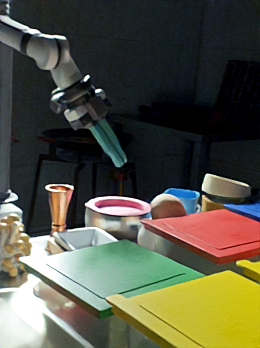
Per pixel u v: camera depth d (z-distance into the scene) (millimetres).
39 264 680
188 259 808
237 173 3547
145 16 3351
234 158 3557
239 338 484
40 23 2913
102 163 2657
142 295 558
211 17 3611
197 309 534
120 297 552
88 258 709
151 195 3732
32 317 705
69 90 983
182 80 3673
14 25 998
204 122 2999
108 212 948
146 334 497
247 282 612
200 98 3753
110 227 942
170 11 3469
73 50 3081
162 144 3689
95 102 992
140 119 3149
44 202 3188
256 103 3262
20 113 2959
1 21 999
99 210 956
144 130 3557
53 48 961
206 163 2786
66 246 843
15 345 613
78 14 3049
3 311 692
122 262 704
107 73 3266
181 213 860
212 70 3643
